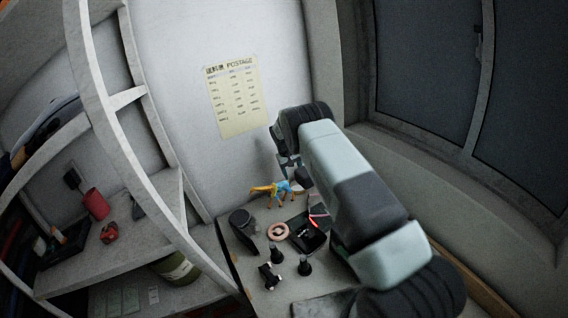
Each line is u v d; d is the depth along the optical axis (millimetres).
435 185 445
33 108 199
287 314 472
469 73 305
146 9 341
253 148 811
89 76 140
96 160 463
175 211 427
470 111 352
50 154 133
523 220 202
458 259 397
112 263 290
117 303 445
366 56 597
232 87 640
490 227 280
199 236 762
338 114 739
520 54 124
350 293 303
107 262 290
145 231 376
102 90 173
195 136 655
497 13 122
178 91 547
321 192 290
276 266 624
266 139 823
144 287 538
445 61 358
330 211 270
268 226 782
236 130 730
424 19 339
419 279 145
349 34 544
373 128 708
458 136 420
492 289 250
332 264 596
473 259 338
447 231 433
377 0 429
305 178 566
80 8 75
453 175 415
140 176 256
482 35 208
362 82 659
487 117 293
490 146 309
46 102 241
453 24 268
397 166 566
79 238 313
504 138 258
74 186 397
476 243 328
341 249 533
